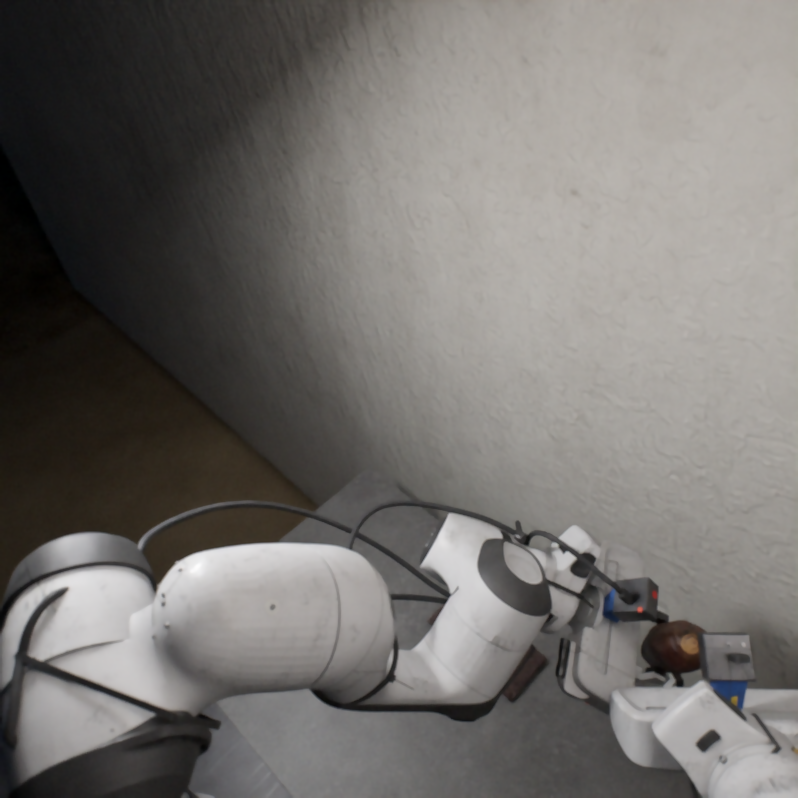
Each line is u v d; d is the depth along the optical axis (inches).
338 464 72.57
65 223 97.03
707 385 30.89
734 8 21.52
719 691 24.02
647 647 30.73
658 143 25.93
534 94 28.64
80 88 64.16
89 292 111.49
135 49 51.83
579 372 36.62
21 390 101.81
